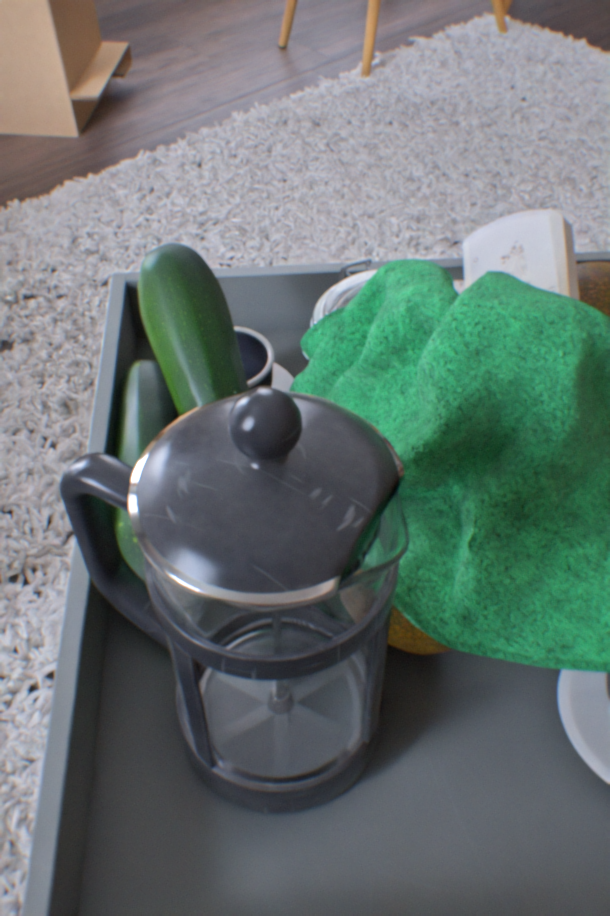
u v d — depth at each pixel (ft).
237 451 0.995
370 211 5.104
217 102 6.214
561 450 1.289
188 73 6.541
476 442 1.348
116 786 1.376
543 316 1.283
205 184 5.284
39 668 3.065
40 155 5.702
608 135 5.707
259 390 0.930
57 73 5.560
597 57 6.511
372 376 1.473
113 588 1.386
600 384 1.359
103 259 4.819
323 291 2.072
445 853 1.305
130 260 4.766
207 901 1.261
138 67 6.616
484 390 1.306
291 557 0.923
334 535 0.940
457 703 1.470
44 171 5.562
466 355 1.299
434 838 1.320
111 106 6.176
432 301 1.367
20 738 2.897
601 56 6.544
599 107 5.959
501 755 1.408
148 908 1.255
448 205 5.119
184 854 1.305
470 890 1.270
